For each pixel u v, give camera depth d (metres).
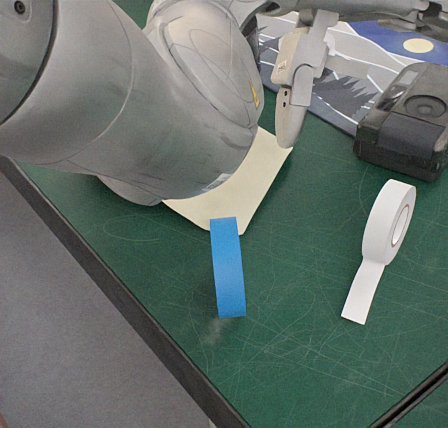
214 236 0.380
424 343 0.389
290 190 0.501
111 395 1.293
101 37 0.201
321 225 0.470
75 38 0.191
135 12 0.754
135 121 0.223
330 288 0.426
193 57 0.273
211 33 0.307
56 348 1.387
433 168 0.486
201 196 0.496
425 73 0.544
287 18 0.712
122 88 0.211
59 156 0.218
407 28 0.498
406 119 0.494
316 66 0.445
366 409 0.360
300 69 0.442
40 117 0.196
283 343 0.396
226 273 0.372
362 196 0.491
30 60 0.180
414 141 0.480
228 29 0.337
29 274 1.555
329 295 0.421
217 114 0.271
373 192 0.493
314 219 0.475
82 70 0.196
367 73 0.605
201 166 0.266
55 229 0.532
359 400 0.364
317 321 0.407
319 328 0.402
